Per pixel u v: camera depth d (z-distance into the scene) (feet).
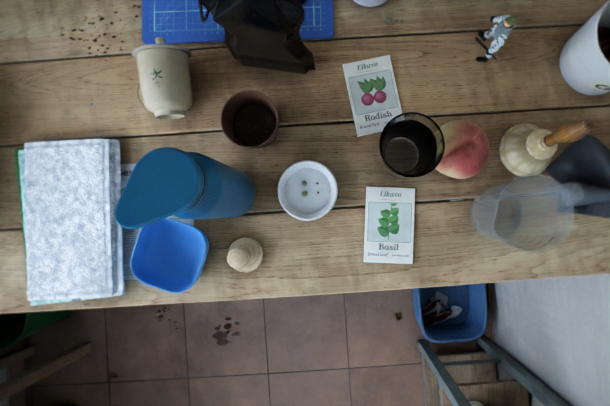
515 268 1.946
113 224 1.907
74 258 1.879
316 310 4.737
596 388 2.661
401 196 1.950
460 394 3.245
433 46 1.986
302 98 1.978
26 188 1.890
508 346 4.100
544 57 1.983
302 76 1.982
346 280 1.946
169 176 1.184
